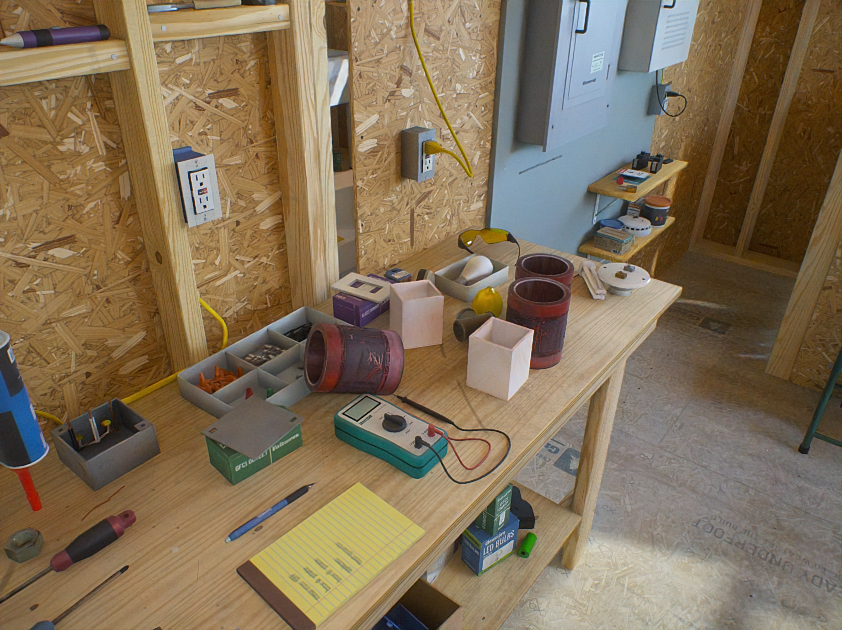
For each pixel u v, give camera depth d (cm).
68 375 107.0
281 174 127.7
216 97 111.8
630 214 255.7
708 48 283.9
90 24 92.2
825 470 217.6
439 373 114.9
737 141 347.6
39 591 75.7
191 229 116.5
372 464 94.7
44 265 98.1
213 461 93.1
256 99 118.4
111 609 73.8
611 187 222.4
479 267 141.3
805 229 343.3
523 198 189.7
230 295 128.6
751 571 182.1
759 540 191.6
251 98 117.4
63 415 108.6
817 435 220.9
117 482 91.0
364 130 130.4
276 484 91.0
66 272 101.1
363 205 137.6
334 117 524.2
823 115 318.8
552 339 113.6
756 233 359.5
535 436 100.6
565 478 212.9
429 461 95.4
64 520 84.9
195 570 78.4
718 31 287.1
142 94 93.4
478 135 163.5
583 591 175.8
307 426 101.9
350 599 75.2
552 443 227.7
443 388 111.0
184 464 94.2
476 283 136.8
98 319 108.0
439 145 138.1
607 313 134.3
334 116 523.8
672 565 183.5
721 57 303.1
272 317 139.7
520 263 123.9
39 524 84.3
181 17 95.1
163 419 103.0
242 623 72.4
